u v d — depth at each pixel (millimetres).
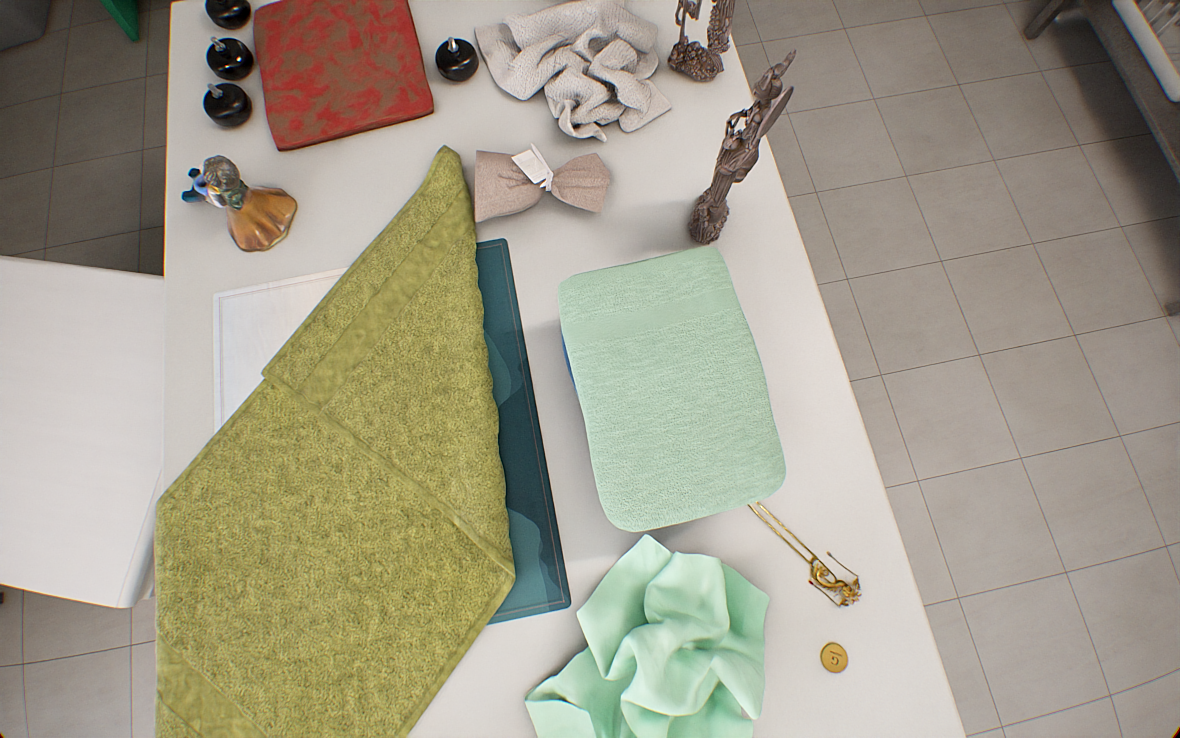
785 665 539
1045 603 1336
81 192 1675
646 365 476
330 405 604
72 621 1342
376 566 562
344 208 681
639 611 541
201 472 589
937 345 1518
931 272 1578
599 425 466
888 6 1844
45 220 1649
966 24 1822
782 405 609
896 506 1403
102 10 1874
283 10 750
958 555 1369
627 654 479
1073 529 1383
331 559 564
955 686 1289
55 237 1633
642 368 476
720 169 528
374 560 563
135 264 1606
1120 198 1639
